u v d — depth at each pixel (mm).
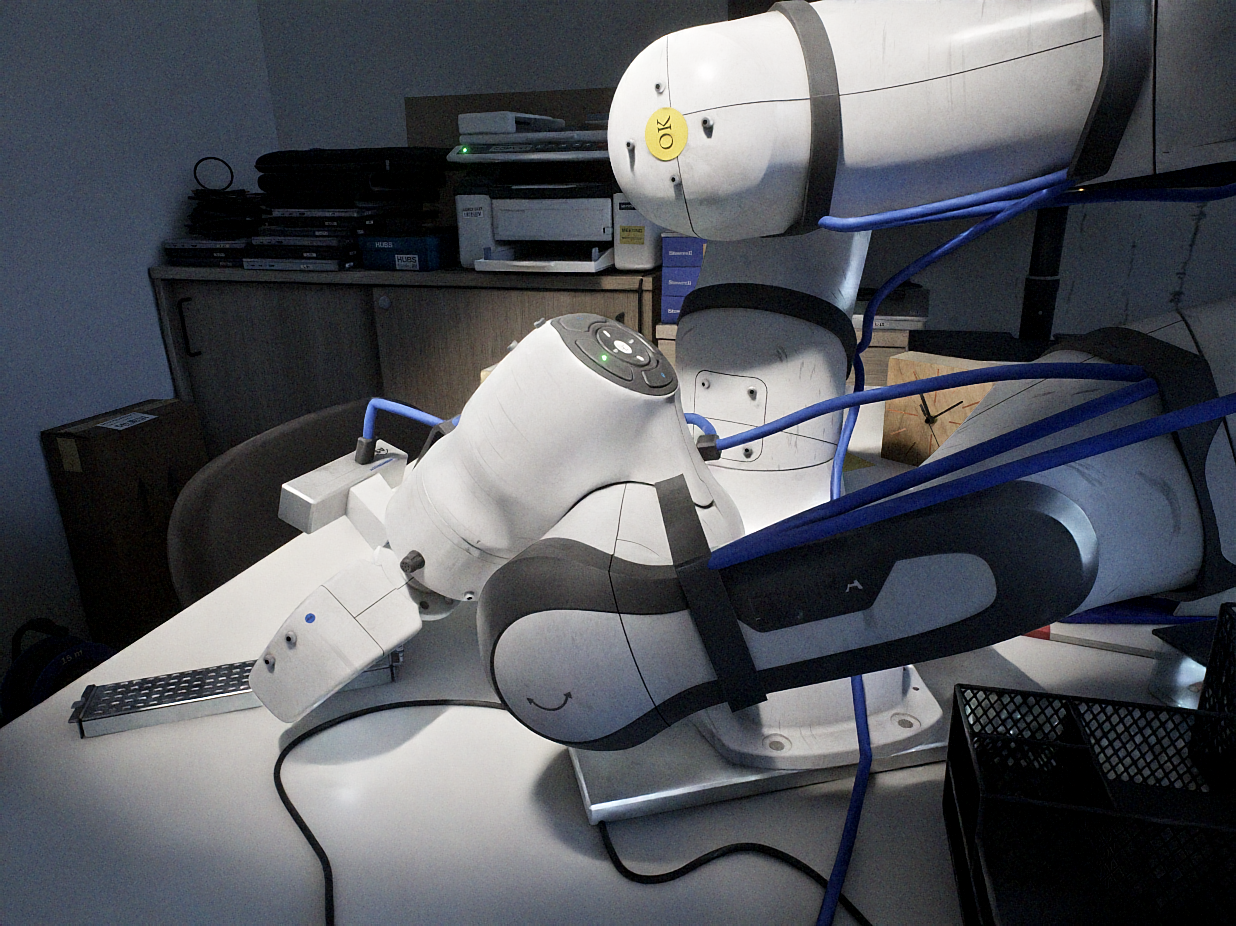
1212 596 621
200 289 1990
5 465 1704
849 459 1008
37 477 1769
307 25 2231
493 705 554
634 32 1998
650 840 445
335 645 464
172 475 1901
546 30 2056
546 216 1681
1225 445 303
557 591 357
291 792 486
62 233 1781
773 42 409
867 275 1979
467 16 2102
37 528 1778
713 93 398
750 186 415
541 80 2096
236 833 457
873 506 312
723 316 520
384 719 548
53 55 1739
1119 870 380
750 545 324
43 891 425
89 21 1809
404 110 2225
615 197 1636
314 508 499
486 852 439
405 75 2195
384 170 1759
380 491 539
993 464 319
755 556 324
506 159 1651
